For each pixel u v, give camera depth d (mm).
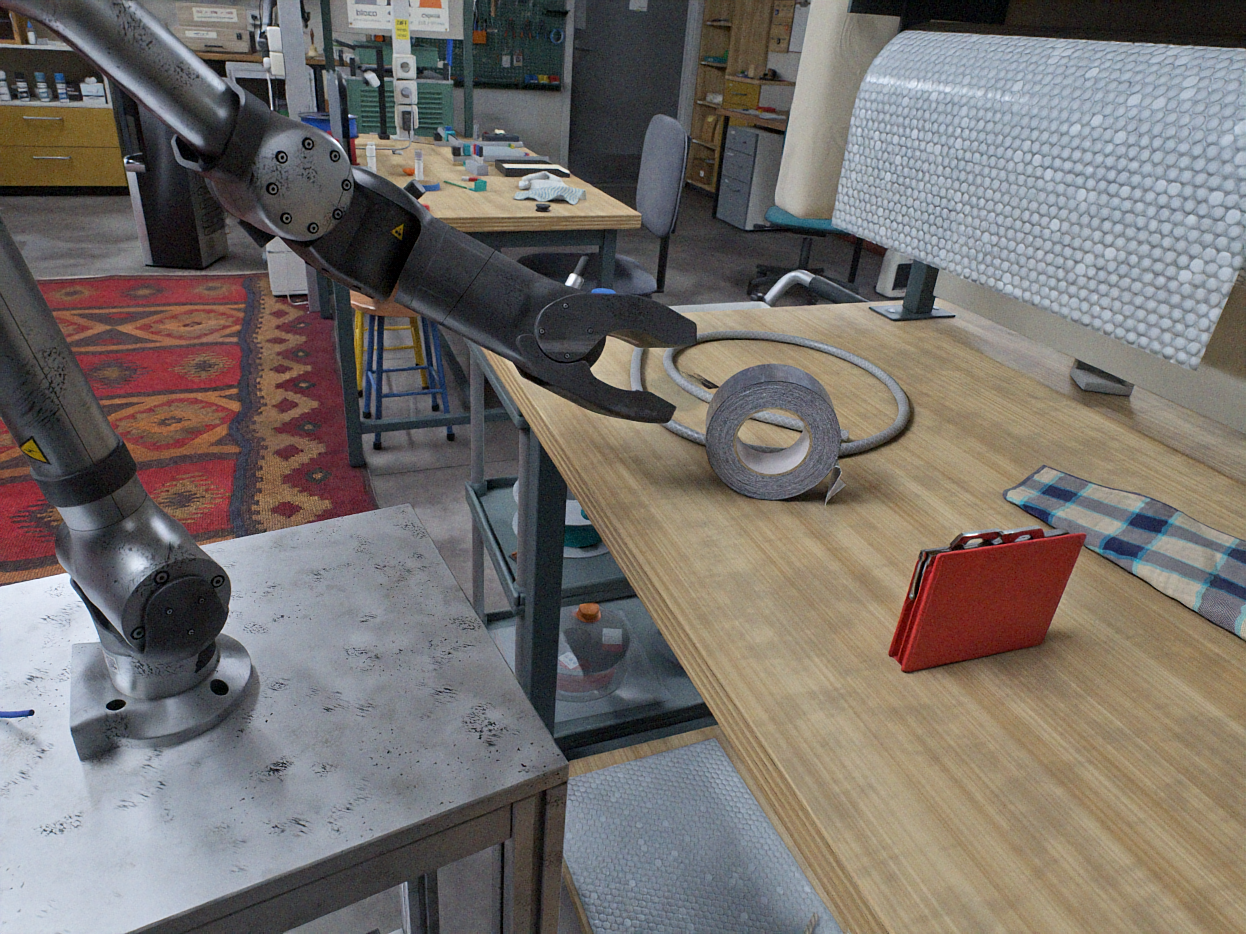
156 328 3333
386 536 755
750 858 1129
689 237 5389
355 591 682
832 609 534
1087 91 654
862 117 891
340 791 508
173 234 3994
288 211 477
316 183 483
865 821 391
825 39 981
